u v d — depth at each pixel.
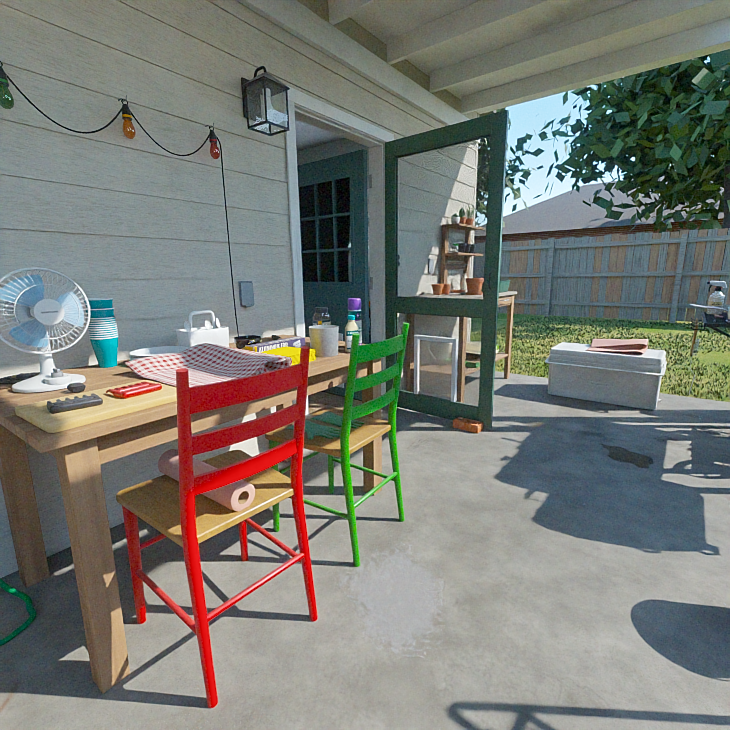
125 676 1.176
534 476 2.273
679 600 1.425
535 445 2.674
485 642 1.267
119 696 1.127
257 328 2.364
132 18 1.707
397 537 1.764
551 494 2.090
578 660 1.209
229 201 2.132
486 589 1.474
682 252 8.321
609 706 1.085
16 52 1.439
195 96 1.940
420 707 1.083
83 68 1.591
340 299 3.574
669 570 1.564
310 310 3.834
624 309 9.179
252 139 2.205
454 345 2.979
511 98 3.625
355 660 1.213
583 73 3.287
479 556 1.643
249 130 2.180
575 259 9.585
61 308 1.316
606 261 9.230
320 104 2.530
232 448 2.326
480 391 2.910
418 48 2.800
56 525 1.690
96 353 1.613
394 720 1.054
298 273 2.540
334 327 1.859
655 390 3.273
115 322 1.640
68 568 1.616
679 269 8.394
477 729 1.032
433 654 1.229
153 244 1.864
